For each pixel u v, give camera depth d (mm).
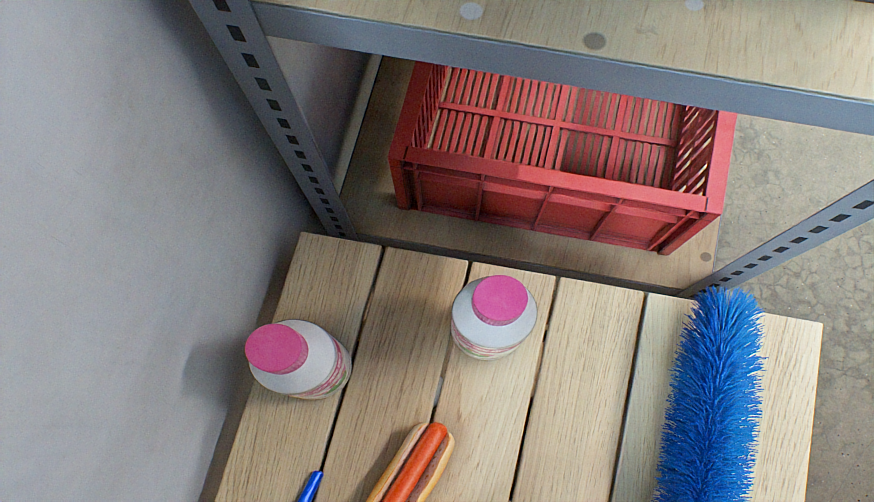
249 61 536
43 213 408
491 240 1003
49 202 411
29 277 409
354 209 1014
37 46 370
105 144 453
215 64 582
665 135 1045
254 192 746
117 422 562
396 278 849
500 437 800
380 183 1025
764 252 754
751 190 1734
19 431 435
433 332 832
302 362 640
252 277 807
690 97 476
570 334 833
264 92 587
